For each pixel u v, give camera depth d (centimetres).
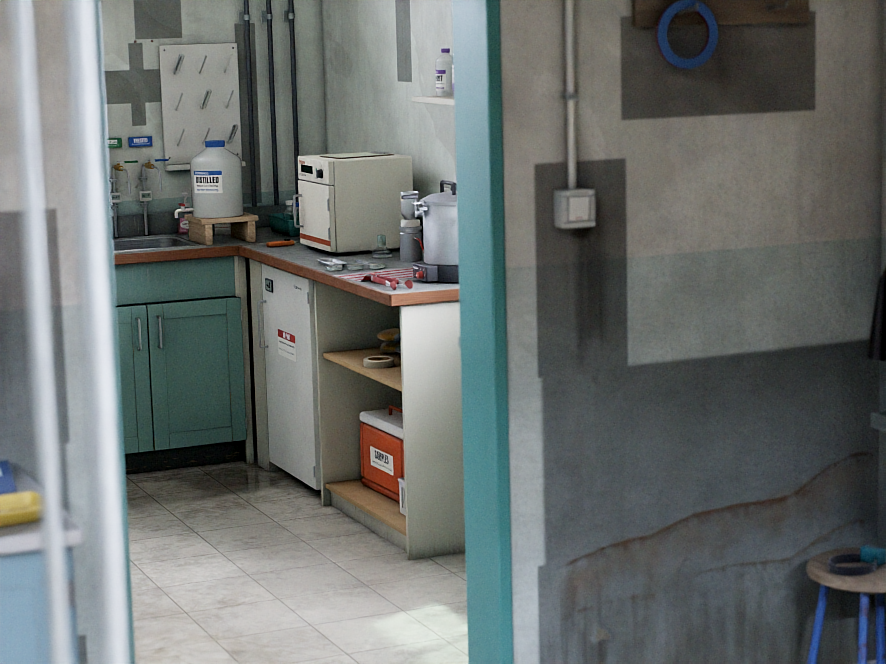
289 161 848.9
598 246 460.6
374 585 626.1
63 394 413.9
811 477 494.3
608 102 456.3
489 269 451.0
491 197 447.0
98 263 179.5
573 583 470.6
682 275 470.9
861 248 490.7
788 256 482.3
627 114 458.8
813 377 490.3
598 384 465.8
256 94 838.7
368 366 686.2
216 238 808.0
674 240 468.6
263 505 731.2
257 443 794.9
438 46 734.3
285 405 755.9
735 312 478.4
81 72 176.5
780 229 480.3
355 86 816.1
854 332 493.5
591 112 454.9
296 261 727.0
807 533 496.3
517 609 465.4
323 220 741.1
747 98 471.3
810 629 500.9
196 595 620.3
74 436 416.1
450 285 653.8
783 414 488.2
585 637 474.1
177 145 825.8
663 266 468.4
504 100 445.6
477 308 459.0
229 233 820.0
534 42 446.6
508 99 445.9
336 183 734.1
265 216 846.1
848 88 482.6
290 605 607.3
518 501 461.5
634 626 479.3
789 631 498.3
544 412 460.9
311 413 728.8
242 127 838.2
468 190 457.8
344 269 701.1
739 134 471.8
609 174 459.1
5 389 408.8
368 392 728.5
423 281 665.1
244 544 678.3
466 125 455.5
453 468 655.3
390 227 745.4
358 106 815.0
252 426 798.3
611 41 454.4
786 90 475.4
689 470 479.4
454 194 658.6
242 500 739.6
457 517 658.4
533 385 458.8
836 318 490.6
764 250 479.3
